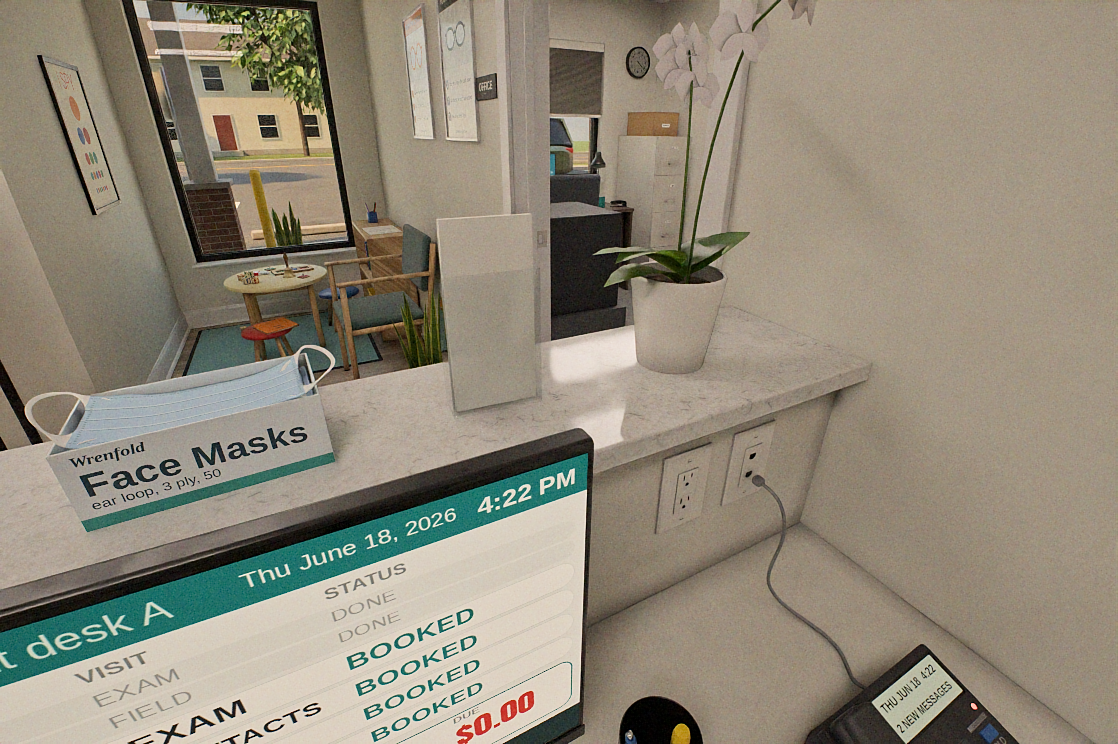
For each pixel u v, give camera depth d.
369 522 0.250
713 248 0.651
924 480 0.665
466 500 0.274
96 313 2.188
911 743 0.489
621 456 0.518
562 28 4.146
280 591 0.241
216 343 3.438
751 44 0.467
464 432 0.526
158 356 2.918
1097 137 0.449
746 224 0.848
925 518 0.673
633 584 0.697
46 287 1.820
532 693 0.381
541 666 0.372
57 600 0.195
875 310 0.680
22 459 0.472
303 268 3.404
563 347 0.732
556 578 0.338
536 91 1.582
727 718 0.573
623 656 0.644
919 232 0.609
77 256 2.109
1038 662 0.578
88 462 0.370
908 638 0.663
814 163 0.715
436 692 0.326
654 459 0.609
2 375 1.672
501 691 0.360
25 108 1.879
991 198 0.536
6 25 1.829
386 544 0.260
